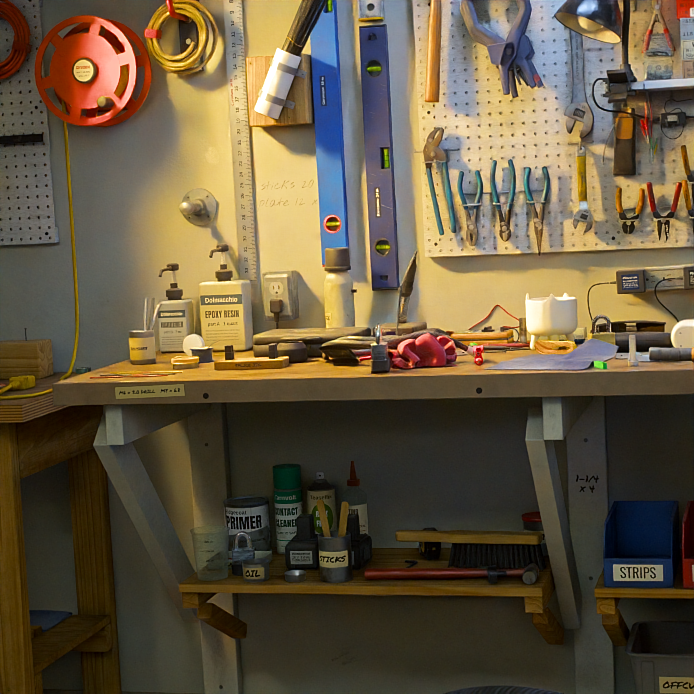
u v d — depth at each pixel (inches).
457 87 147.96
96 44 151.35
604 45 144.41
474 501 152.63
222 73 154.15
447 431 152.55
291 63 147.47
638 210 144.66
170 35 155.00
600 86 144.87
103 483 159.67
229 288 152.51
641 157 144.66
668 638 146.43
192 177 155.96
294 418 156.05
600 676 149.96
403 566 145.66
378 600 155.94
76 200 159.08
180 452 159.24
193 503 157.87
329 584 140.40
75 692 164.51
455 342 135.00
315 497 151.60
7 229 160.14
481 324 150.70
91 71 151.39
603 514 148.30
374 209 150.94
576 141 145.89
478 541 142.50
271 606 158.65
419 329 148.46
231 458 158.03
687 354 125.60
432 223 149.84
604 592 134.26
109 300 159.36
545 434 126.45
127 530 161.48
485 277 150.14
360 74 150.96
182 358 140.10
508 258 149.44
